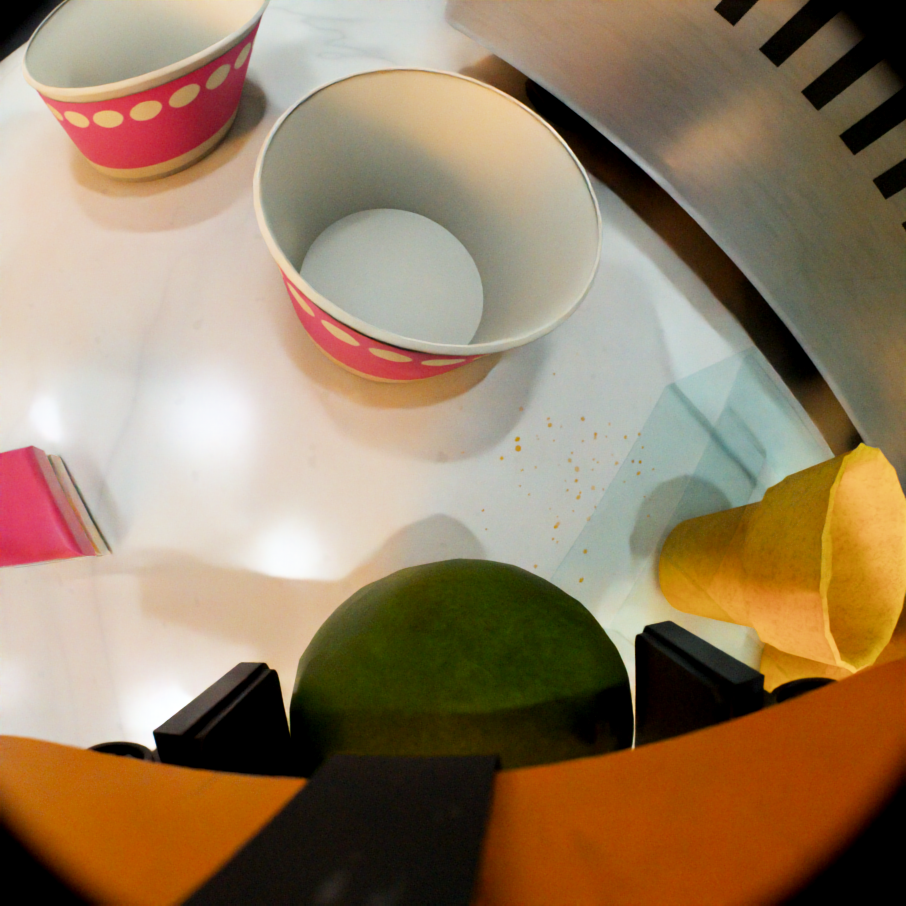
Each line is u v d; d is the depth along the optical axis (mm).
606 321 176
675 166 144
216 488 133
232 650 125
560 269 123
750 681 56
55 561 102
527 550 152
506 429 158
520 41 139
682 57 110
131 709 113
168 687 118
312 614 133
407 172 144
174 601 123
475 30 144
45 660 108
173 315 138
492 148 130
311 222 141
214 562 129
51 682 107
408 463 148
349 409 147
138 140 116
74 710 107
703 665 67
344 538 139
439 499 148
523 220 138
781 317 160
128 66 135
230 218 148
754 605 107
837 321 140
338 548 138
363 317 149
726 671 61
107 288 133
